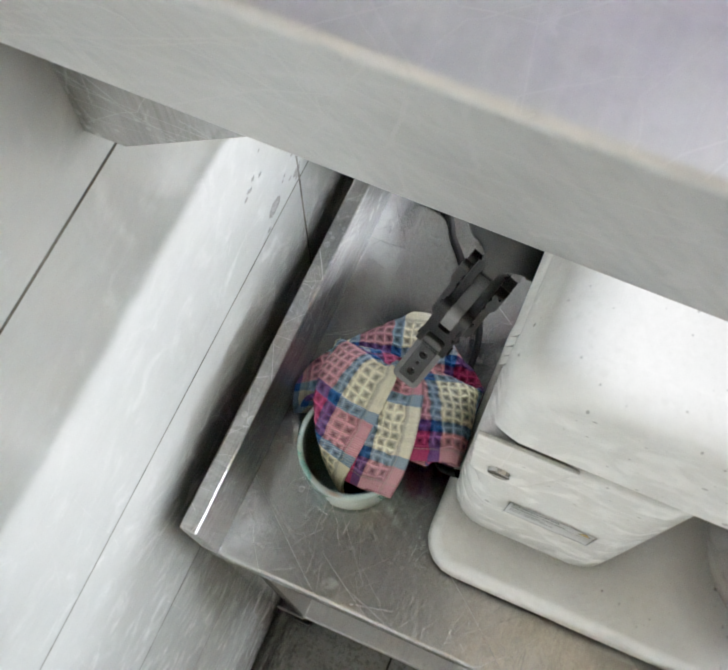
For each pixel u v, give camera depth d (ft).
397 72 0.353
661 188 0.347
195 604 2.958
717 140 0.339
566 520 1.932
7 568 1.489
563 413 1.334
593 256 0.412
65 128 1.145
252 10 0.360
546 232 0.410
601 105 0.344
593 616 2.280
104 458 1.706
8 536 1.446
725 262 0.373
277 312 2.496
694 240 0.368
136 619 2.354
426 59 0.351
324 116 0.400
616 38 0.354
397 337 2.633
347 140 0.410
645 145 0.339
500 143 0.364
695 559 2.328
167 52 0.406
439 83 0.349
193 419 2.144
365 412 2.330
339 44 0.355
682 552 2.333
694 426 1.244
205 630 3.289
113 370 1.585
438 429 2.357
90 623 2.009
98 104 1.105
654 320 1.279
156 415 1.887
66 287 1.308
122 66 0.434
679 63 0.351
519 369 1.372
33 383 1.327
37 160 1.114
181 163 1.517
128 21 0.397
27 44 0.454
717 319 1.278
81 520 1.718
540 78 0.348
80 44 0.432
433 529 2.363
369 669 4.913
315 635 4.971
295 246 2.406
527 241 0.424
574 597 2.295
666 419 1.250
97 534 1.830
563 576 2.312
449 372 2.610
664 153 0.338
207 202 1.695
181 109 0.449
